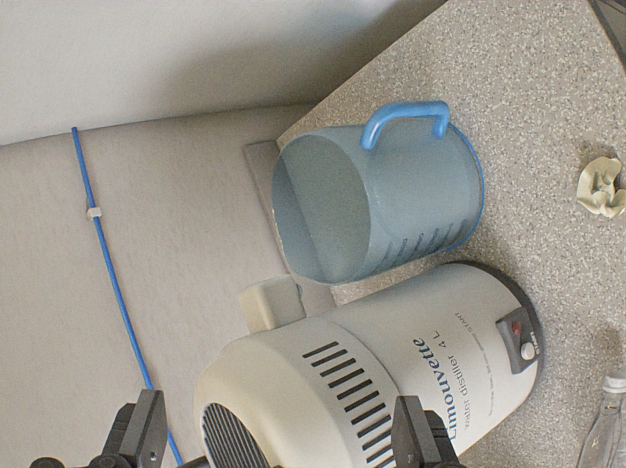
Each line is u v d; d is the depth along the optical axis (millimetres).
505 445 640
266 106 896
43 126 641
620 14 684
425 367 462
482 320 527
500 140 570
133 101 689
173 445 636
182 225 756
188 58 637
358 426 398
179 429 665
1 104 535
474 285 567
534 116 531
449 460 150
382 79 680
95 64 558
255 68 737
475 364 494
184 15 539
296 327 473
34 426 558
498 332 528
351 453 386
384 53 667
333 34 716
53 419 576
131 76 622
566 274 539
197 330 723
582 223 513
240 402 410
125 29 518
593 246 508
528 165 550
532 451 608
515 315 536
